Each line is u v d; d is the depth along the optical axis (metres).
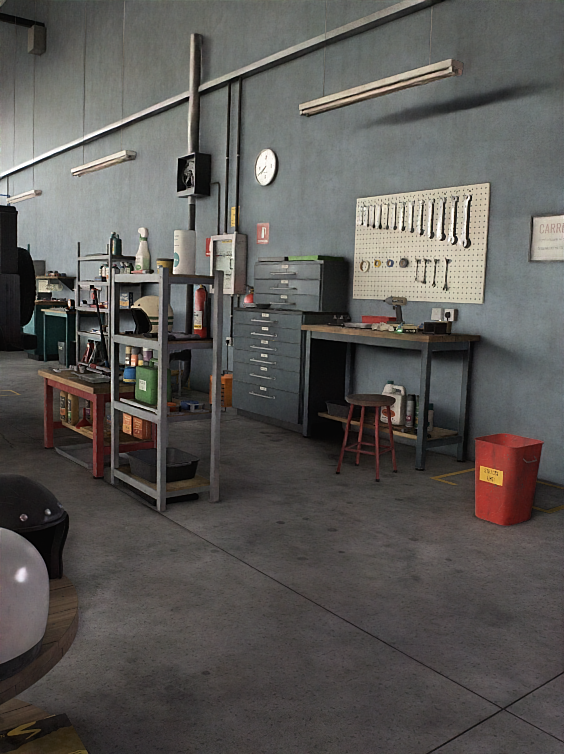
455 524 3.470
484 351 4.719
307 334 5.400
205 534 3.215
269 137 6.545
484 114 4.619
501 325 4.600
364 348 5.654
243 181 6.921
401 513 3.625
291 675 2.034
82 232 10.356
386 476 4.370
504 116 4.496
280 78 6.369
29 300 6.604
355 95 4.864
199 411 3.617
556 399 4.301
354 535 3.269
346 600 2.560
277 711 1.851
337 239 5.853
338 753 1.681
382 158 5.392
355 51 5.569
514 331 4.522
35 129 11.927
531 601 2.587
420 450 4.528
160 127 8.263
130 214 9.012
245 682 1.988
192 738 1.721
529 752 1.695
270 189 6.569
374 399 4.284
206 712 1.834
